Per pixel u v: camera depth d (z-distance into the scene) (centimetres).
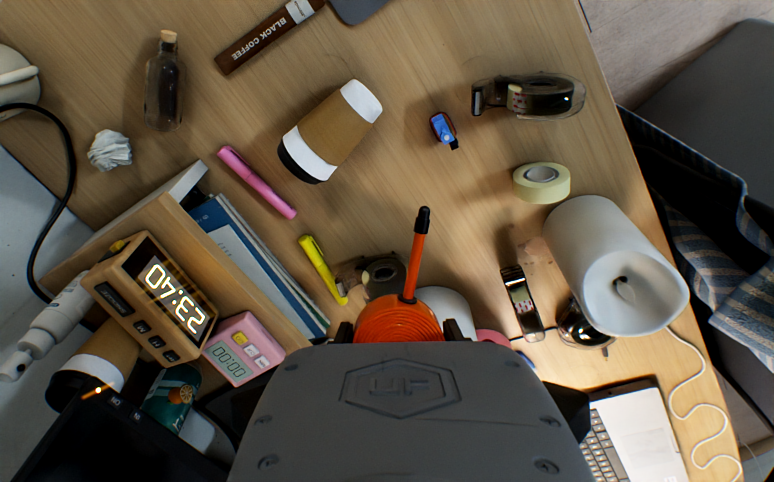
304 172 39.8
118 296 36.0
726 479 68.4
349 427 10.8
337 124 38.2
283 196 49.3
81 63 43.8
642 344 54.8
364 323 21.6
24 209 50.1
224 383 51.6
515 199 46.1
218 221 48.4
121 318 37.8
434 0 37.2
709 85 92.9
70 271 44.7
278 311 46.1
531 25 37.3
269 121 44.8
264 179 48.4
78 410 32.8
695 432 62.6
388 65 40.5
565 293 51.9
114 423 34.5
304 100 43.2
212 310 43.6
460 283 52.9
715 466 66.6
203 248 40.9
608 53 104.0
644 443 62.5
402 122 43.2
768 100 78.7
